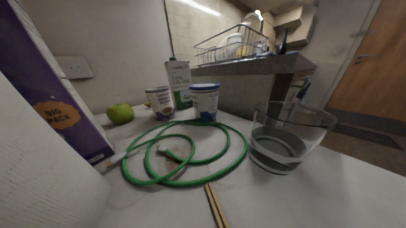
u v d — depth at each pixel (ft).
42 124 0.231
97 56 1.191
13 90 0.193
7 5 0.230
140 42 1.425
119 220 0.297
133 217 0.304
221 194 0.353
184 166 0.476
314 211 0.283
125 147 0.637
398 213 0.242
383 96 3.402
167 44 1.672
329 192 0.323
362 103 3.891
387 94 3.312
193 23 1.799
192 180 0.393
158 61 1.677
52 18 0.878
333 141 3.432
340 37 3.779
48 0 0.822
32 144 0.193
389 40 2.915
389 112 3.389
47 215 0.193
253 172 0.422
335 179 0.359
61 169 0.235
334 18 3.717
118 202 0.345
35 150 0.195
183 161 0.483
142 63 1.537
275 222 0.272
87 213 0.271
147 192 0.374
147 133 0.783
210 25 2.041
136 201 0.347
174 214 0.308
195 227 0.277
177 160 0.510
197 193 0.362
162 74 1.798
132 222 0.292
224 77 1.028
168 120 0.969
